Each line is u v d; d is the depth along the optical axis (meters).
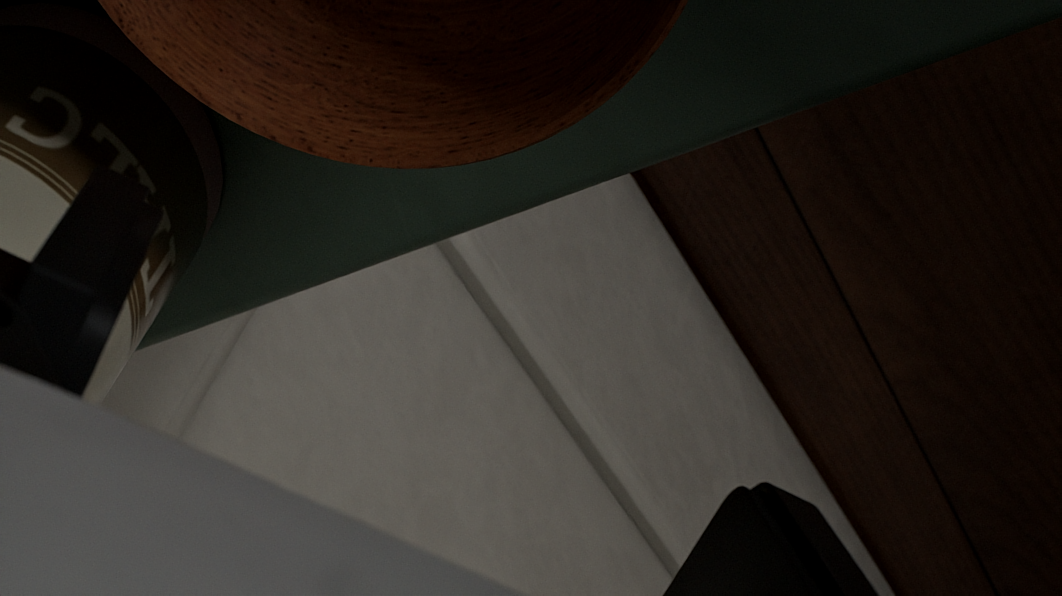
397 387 0.985
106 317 0.119
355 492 0.935
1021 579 1.371
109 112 0.363
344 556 0.079
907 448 1.319
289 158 0.389
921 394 1.278
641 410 1.161
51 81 0.360
